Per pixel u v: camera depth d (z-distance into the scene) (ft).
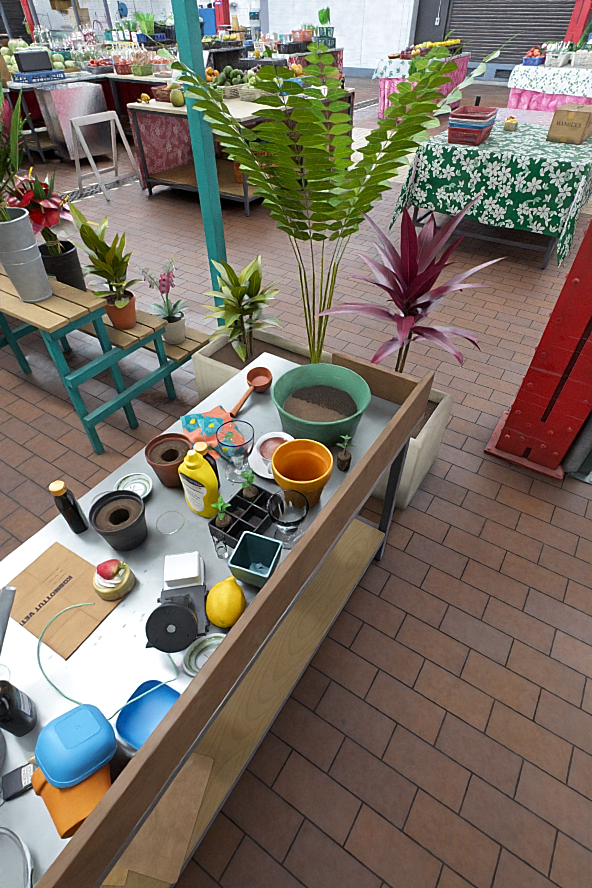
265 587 2.643
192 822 3.745
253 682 4.515
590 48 22.716
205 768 4.007
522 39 37.259
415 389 3.967
